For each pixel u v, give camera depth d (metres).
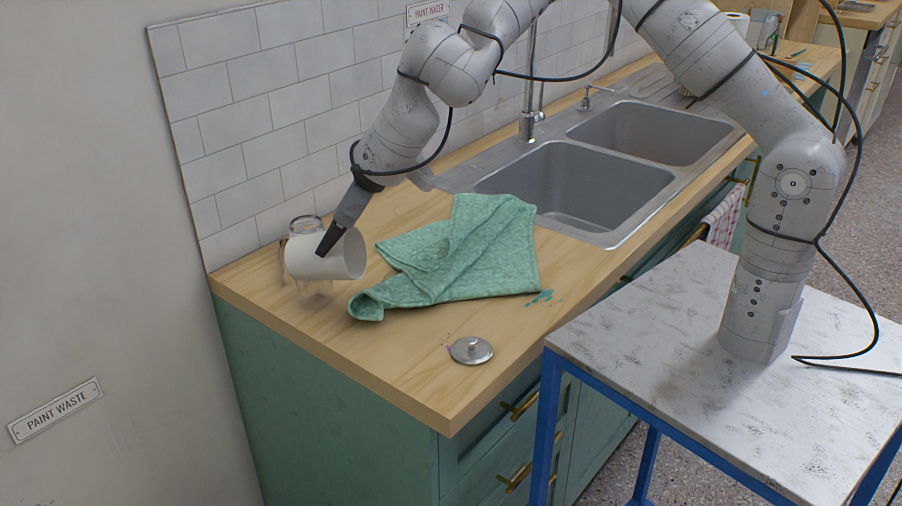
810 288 1.113
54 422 1.100
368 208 1.458
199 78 1.088
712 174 1.590
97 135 0.997
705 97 0.851
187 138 1.109
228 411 1.417
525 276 1.210
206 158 1.151
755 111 0.854
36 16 0.877
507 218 1.362
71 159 0.979
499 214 1.413
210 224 1.206
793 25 3.128
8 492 1.080
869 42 3.069
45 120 0.931
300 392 1.201
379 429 1.069
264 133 1.230
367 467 1.158
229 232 1.246
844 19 3.015
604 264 1.257
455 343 1.052
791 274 0.872
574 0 1.933
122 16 0.964
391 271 1.244
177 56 1.045
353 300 1.124
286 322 1.115
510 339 1.071
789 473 0.788
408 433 1.014
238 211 1.245
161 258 1.159
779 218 0.838
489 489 1.264
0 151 0.899
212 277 1.233
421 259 1.245
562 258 1.277
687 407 0.883
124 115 1.019
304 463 1.337
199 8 1.054
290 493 1.467
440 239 1.306
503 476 1.299
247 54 1.143
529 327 1.097
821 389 0.908
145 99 1.036
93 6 0.928
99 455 1.197
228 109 1.152
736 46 0.815
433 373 1.005
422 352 1.046
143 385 1.221
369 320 1.093
